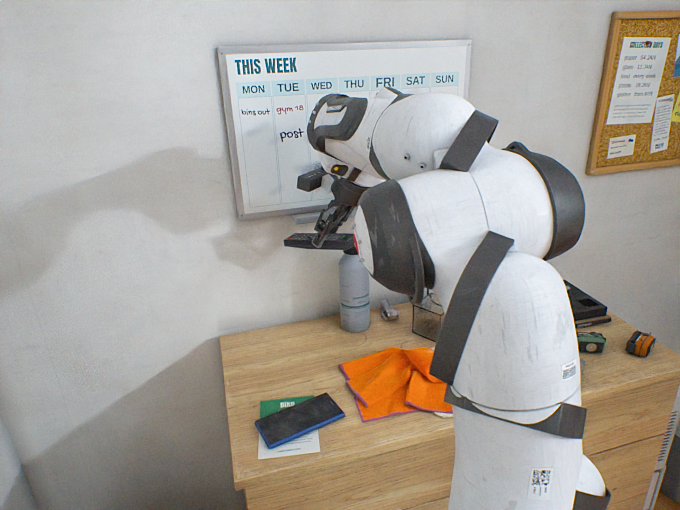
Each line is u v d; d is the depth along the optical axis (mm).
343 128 633
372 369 1023
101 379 1146
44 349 1081
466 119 475
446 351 405
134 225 1037
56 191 970
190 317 1153
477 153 452
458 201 422
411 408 912
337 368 1036
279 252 1156
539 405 378
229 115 999
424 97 490
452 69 1098
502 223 423
